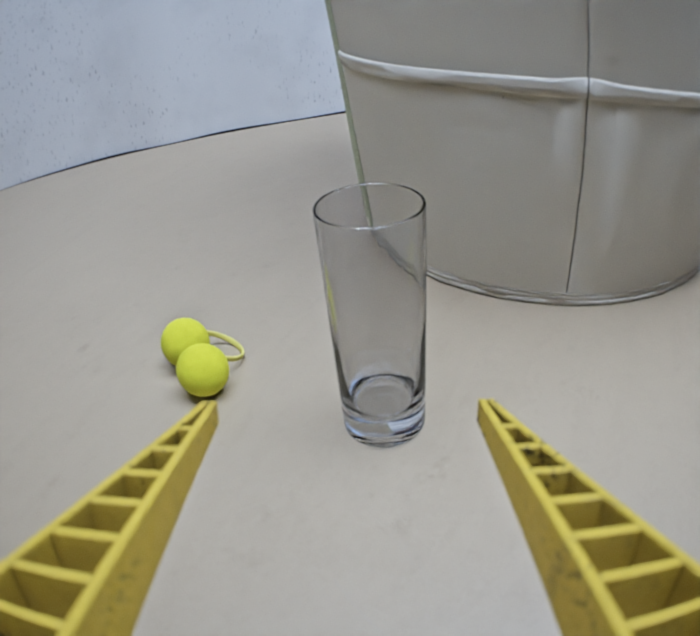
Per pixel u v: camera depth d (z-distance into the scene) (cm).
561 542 8.3
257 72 73.8
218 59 71.8
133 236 51.9
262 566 23.6
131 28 65.8
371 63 33.8
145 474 10.6
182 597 22.4
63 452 29.8
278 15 69.8
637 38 25.3
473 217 35.5
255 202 55.2
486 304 38.1
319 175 59.5
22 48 62.1
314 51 73.9
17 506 26.5
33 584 7.1
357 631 20.8
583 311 36.5
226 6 67.9
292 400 32.2
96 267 47.6
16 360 37.4
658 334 33.9
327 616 21.5
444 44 29.5
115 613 7.4
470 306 38.1
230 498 26.8
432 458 27.9
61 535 8.3
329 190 55.9
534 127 29.9
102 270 47.0
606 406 29.4
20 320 41.8
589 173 30.8
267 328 38.0
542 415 29.5
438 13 28.5
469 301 38.5
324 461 28.4
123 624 7.6
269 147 68.9
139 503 9.5
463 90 30.5
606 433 27.9
